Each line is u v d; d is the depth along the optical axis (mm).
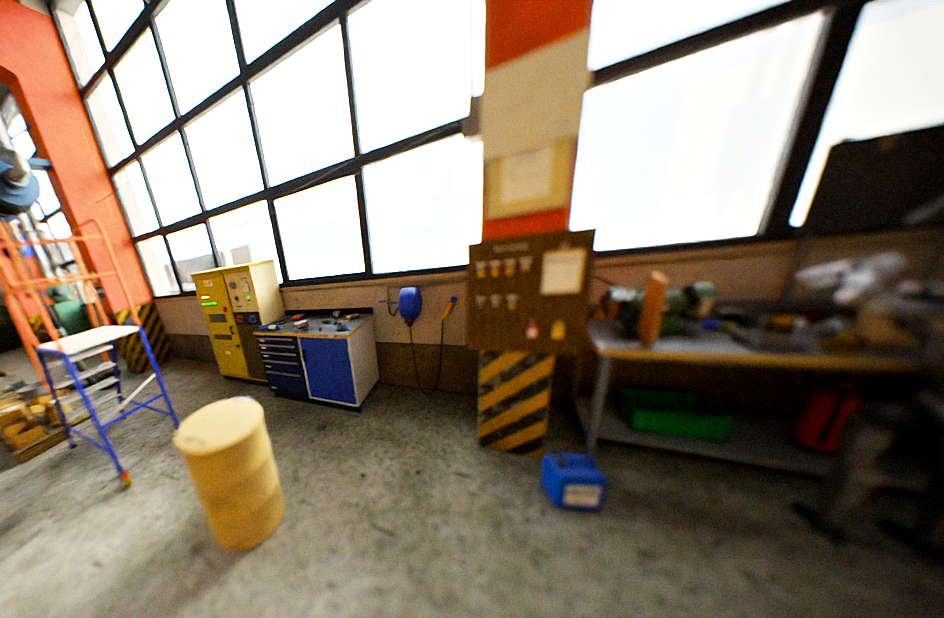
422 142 2348
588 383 2342
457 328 2740
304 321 2986
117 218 5043
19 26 3957
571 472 1632
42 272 7484
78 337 2637
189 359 5718
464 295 2604
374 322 3195
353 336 2721
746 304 1733
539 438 1982
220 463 1605
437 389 3077
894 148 1328
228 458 1612
